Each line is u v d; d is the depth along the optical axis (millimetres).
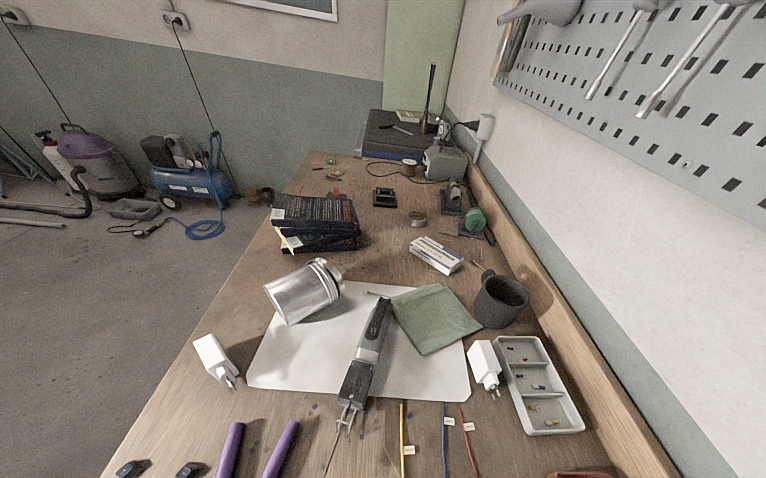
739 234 261
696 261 294
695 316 292
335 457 320
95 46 1611
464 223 762
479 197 872
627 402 349
